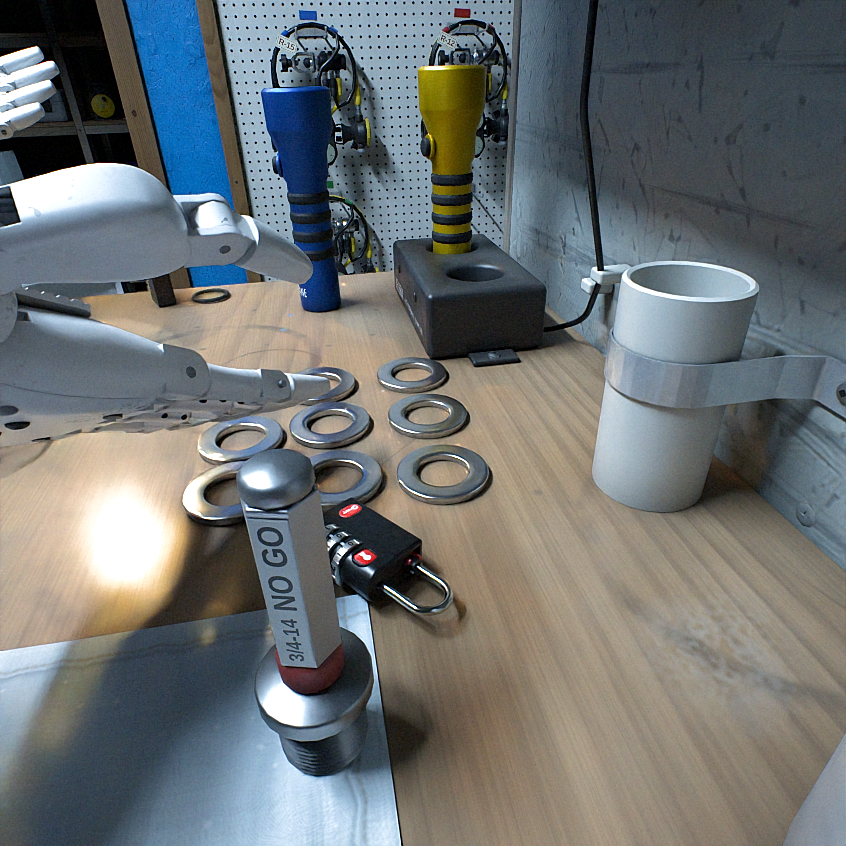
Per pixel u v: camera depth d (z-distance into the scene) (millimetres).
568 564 226
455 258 434
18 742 170
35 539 247
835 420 220
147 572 228
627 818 149
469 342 386
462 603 211
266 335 435
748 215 251
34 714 177
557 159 431
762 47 232
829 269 214
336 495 260
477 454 286
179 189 1717
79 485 279
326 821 150
